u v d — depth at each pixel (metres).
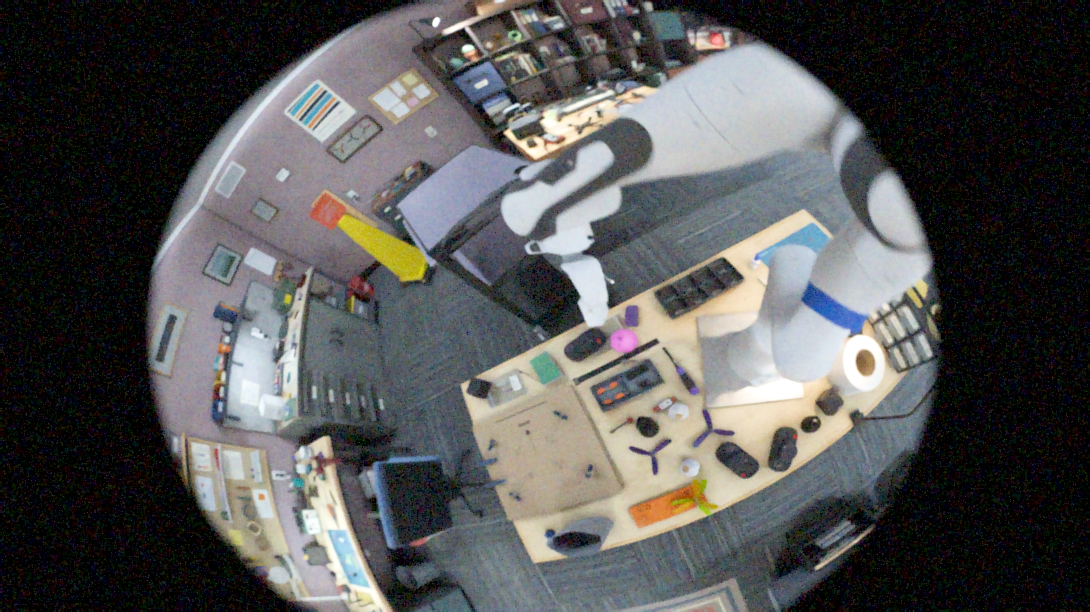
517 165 0.999
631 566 1.152
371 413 1.942
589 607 1.094
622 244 1.909
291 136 1.320
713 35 1.166
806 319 0.277
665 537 1.165
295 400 1.406
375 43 0.925
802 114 0.092
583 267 0.463
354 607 0.862
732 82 0.106
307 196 1.928
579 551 0.558
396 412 2.188
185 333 0.977
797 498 0.940
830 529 0.624
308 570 0.915
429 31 1.007
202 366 1.067
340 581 0.975
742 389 0.618
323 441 1.377
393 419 2.140
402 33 0.934
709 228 1.687
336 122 1.454
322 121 1.372
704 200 1.769
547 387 0.841
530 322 1.712
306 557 0.927
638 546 1.196
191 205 0.975
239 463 1.022
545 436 0.771
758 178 1.637
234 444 1.075
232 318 1.407
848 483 0.805
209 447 0.857
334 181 1.956
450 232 0.970
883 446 0.753
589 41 1.230
